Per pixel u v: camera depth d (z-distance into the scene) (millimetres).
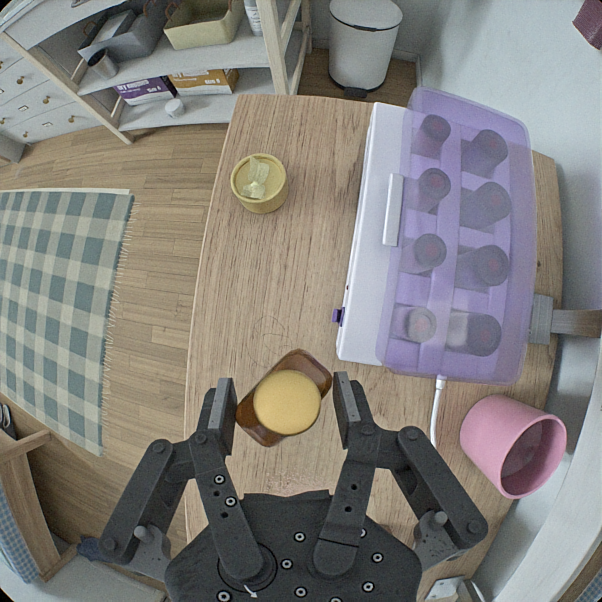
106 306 1082
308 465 297
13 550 565
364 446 108
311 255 302
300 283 302
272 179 275
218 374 303
